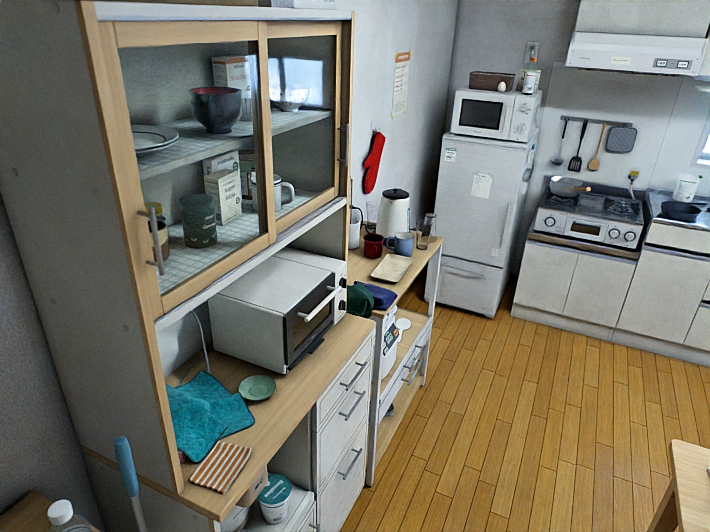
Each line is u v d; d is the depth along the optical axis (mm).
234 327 1365
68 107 700
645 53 2409
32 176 803
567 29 2928
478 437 2355
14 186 836
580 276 2980
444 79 3219
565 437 2373
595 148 3118
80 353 971
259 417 1239
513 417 2480
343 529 1915
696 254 2699
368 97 2202
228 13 850
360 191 2362
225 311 1354
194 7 779
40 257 892
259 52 961
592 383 2731
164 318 878
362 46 2035
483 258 3081
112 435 1055
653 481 2163
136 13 687
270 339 1321
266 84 1004
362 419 1771
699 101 2794
